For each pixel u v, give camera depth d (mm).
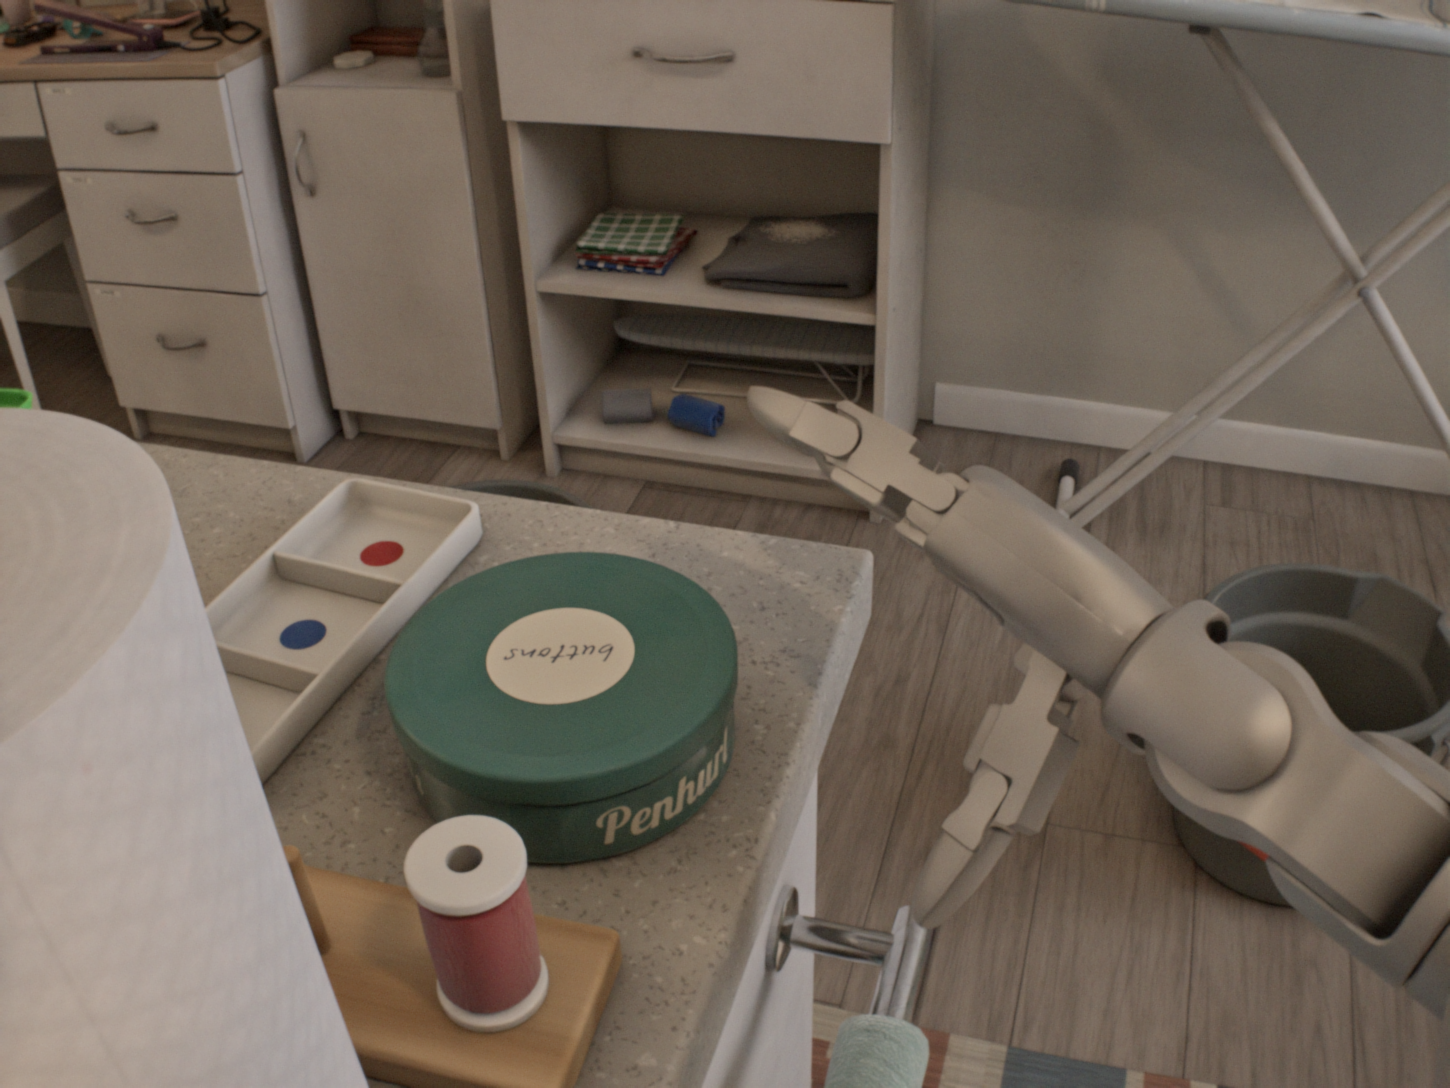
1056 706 451
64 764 178
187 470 675
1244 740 378
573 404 2429
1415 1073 1327
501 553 604
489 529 621
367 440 2530
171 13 2295
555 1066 366
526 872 448
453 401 2386
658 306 2553
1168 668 396
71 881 183
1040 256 2285
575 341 2395
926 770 1763
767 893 472
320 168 2198
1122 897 1568
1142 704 398
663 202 2430
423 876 352
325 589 580
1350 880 352
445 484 2389
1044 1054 1388
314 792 481
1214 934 1512
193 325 2341
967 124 2196
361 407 2458
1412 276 2094
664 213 2423
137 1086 205
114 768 188
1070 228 2240
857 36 1792
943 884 430
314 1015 261
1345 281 1853
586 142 2308
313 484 659
